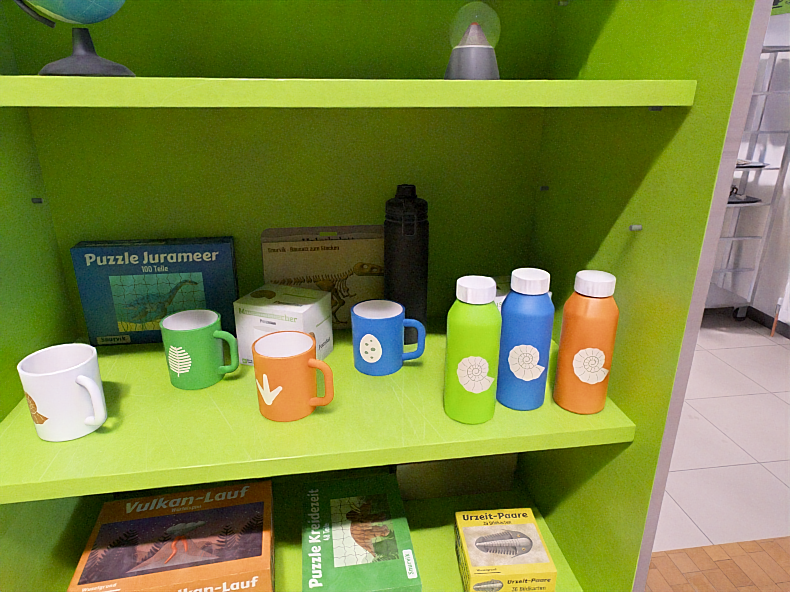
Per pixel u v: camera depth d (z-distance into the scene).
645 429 0.684
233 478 0.638
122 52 0.807
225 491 0.930
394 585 0.780
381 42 0.855
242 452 0.648
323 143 0.894
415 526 1.002
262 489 0.935
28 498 0.607
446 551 0.949
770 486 1.767
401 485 1.048
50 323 0.848
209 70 0.832
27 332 0.781
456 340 0.669
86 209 0.875
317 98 0.510
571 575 0.905
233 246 0.920
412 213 0.826
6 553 0.708
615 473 0.760
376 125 0.897
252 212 0.916
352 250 0.949
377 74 0.870
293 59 0.845
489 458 1.055
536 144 0.949
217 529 0.851
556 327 0.923
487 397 0.692
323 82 0.506
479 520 0.905
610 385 0.761
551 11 0.878
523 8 0.870
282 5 0.817
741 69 0.509
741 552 1.518
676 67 0.594
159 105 0.492
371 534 0.868
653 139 0.639
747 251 3.029
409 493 1.057
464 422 0.700
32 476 0.609
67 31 0.788
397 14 0.845
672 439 0.654
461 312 0.661
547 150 0.924
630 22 0.674
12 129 0.770
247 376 0.817
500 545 0.856
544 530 0.995
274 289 0.870
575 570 0.901
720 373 2.456
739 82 0.513
